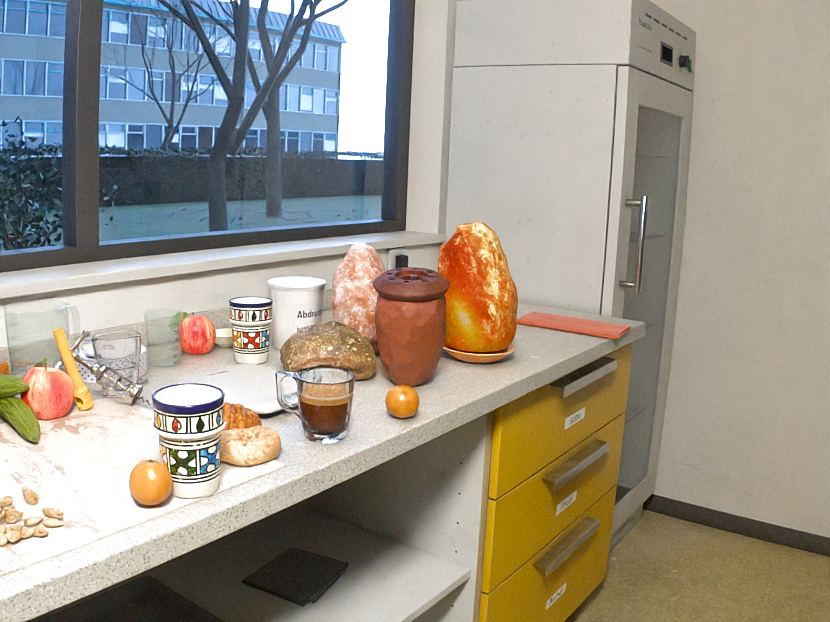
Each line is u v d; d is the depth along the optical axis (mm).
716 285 2535
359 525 1636
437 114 2266
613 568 2355
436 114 2268
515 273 2175
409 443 1117
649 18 1986
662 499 2739
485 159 2181
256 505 870
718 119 2452
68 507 788
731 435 2566
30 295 1279
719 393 2575
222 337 1493
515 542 1552
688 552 2457
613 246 1997
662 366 2500
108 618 1212
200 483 834
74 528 743
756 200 2418
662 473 2733
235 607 1294
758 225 2425
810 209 2319
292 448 1014
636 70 1950
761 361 2476
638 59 1951
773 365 2454
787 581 2251
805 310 2370
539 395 1538
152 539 748
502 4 2080
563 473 1637
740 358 2517
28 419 963
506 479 1470
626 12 1881
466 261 1440
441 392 1292
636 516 2648
